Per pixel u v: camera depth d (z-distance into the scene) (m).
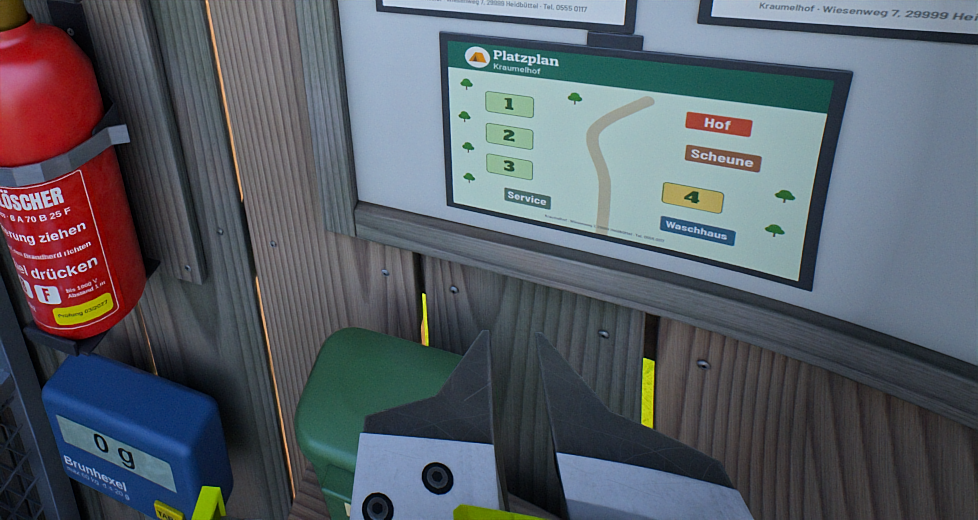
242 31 0.582
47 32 0.590
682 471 0.192
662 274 0.486
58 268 0.620
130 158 0.694
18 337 0.939
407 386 0.539
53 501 1.036
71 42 0.601
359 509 0.191
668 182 0.456
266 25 0.568
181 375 0.850
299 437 0.524
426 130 0.524
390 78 0.517
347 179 0.563
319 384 0.551
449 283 0.602
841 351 0.449
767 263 0.453
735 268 0.463
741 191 0.439
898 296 0.435
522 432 0.638
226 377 0.810
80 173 0.599
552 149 0.482
